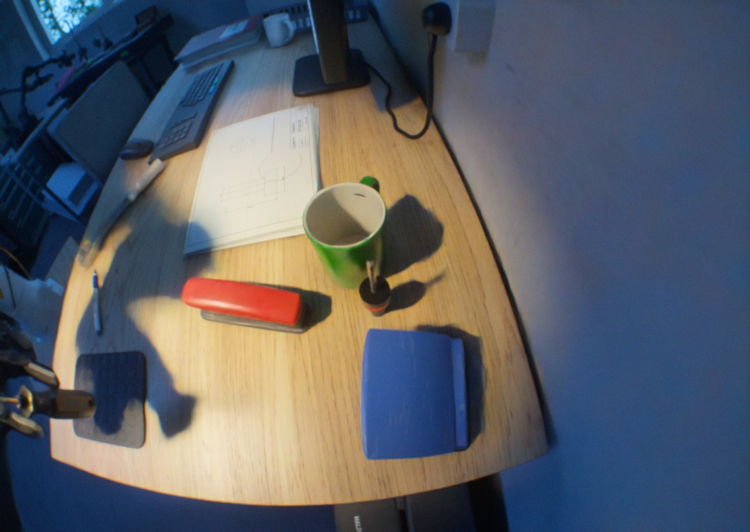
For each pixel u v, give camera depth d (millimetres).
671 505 87
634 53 99
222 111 552
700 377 92
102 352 310
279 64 643
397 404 218
